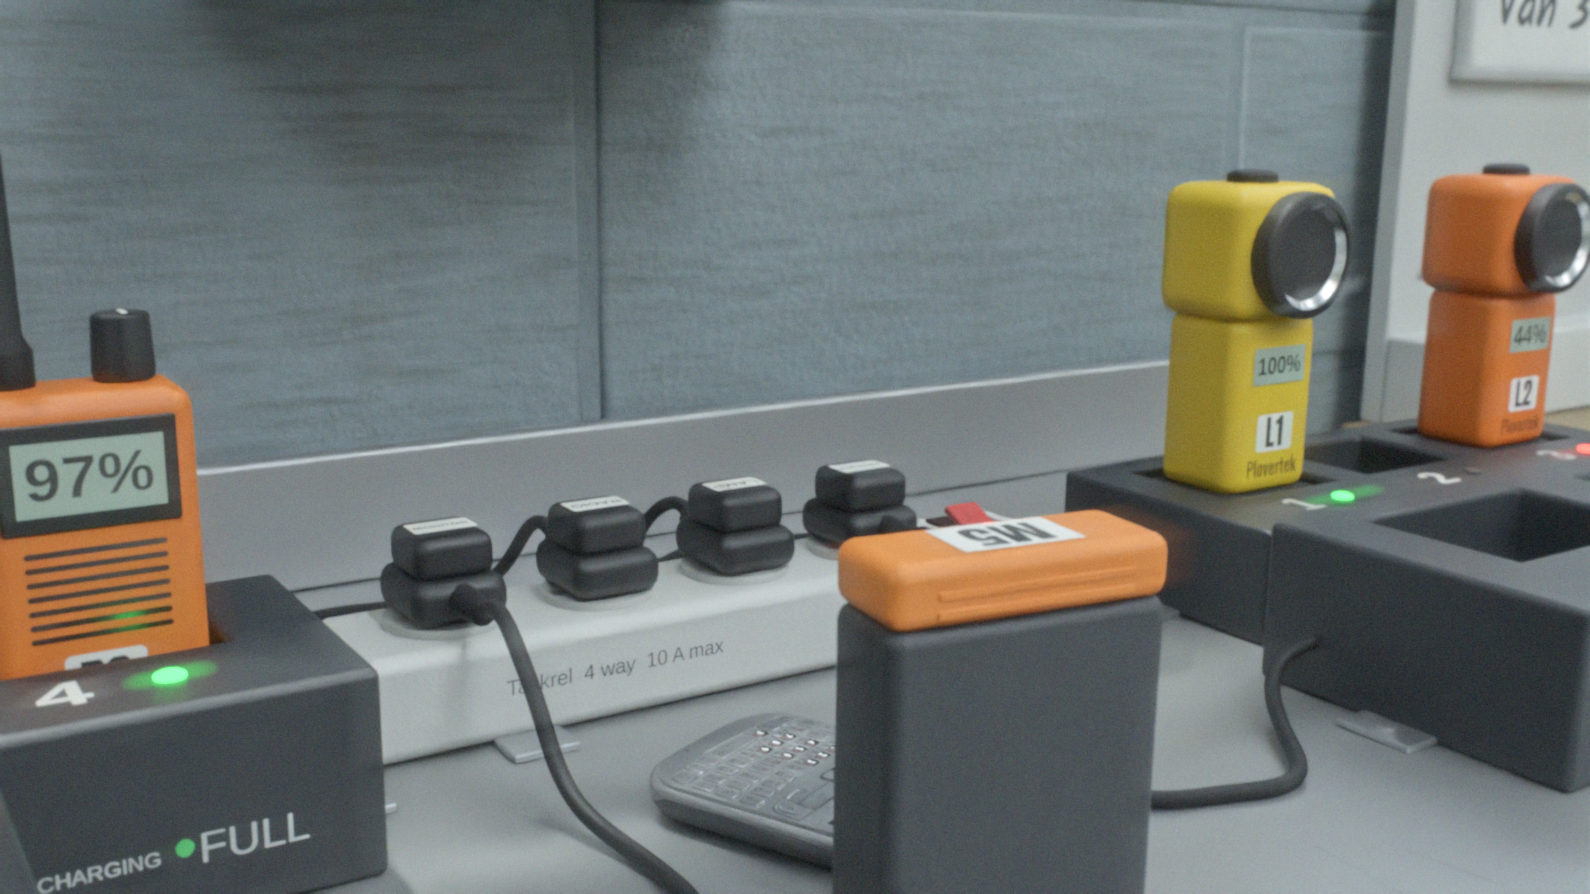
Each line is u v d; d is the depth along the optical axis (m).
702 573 0.590
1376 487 0.699
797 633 0.591
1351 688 0.567
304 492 0.685
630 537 0.560
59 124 0.637
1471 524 0.633
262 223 0.687
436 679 0.514
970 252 0.904
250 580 0.506
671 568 0.607
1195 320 0.693
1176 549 0.668
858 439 0.844
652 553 0.564
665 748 0.531
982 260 0.910
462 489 0.725
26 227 0.637
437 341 0.741
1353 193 1.075
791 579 0.595
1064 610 0.341
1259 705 0.574
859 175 0.852
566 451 0.751
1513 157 1.104
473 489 0.728
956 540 0.339
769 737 0.505
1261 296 0.666
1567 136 1.134
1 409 0.415
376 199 0.713
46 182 0.638
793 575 0.600
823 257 0.849
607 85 0.763
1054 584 0.335
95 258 0.653
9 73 0.624
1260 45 0.999
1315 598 0.576
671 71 0.780
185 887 0.412
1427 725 0.542
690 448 0.788
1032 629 0.336
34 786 0.386
